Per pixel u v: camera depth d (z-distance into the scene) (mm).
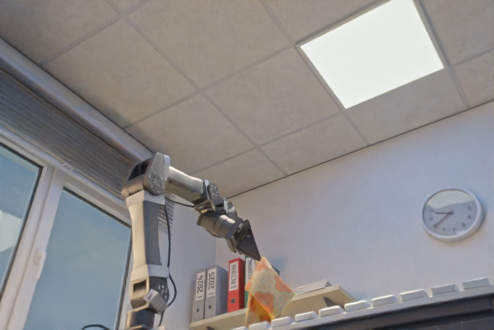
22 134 2520
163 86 2874
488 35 2617
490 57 2730
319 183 3374
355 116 3077
